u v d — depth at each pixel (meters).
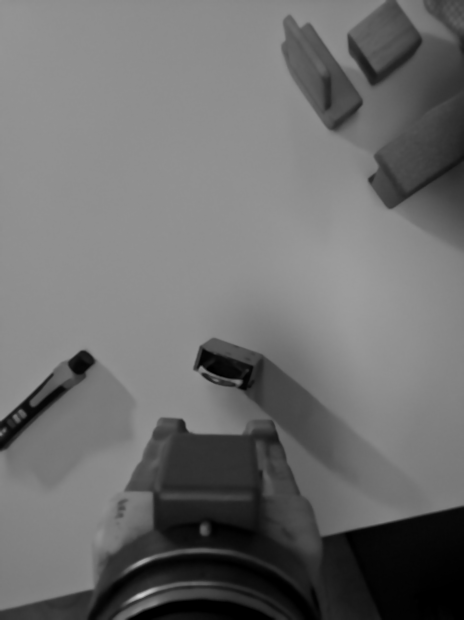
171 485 0.137
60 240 0.428
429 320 0.365
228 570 0.124
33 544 0.471
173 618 0.114
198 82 0.385
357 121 0.361
